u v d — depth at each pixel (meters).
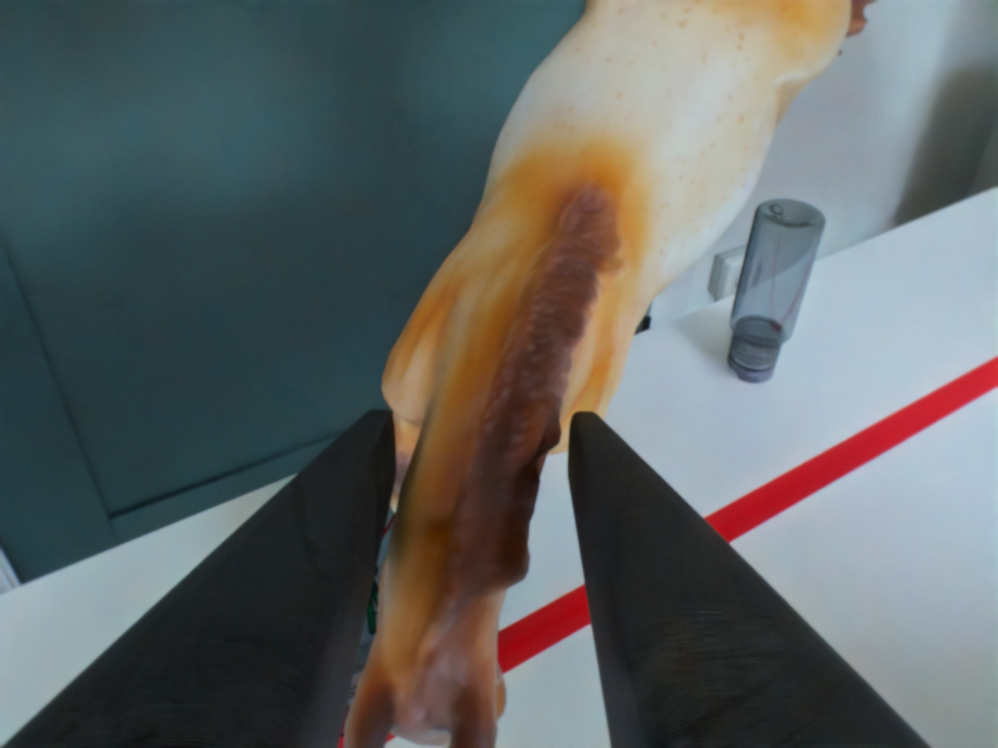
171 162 0.847
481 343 0.125
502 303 0.130
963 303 0.549
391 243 1.042
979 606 0.367
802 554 0.386
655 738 0.065
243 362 1.024
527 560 0.109
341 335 1.079
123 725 0.063
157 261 0.896
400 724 0.107
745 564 0.086
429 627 0.104
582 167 0.148
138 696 0.066
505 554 0.106
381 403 1.182
